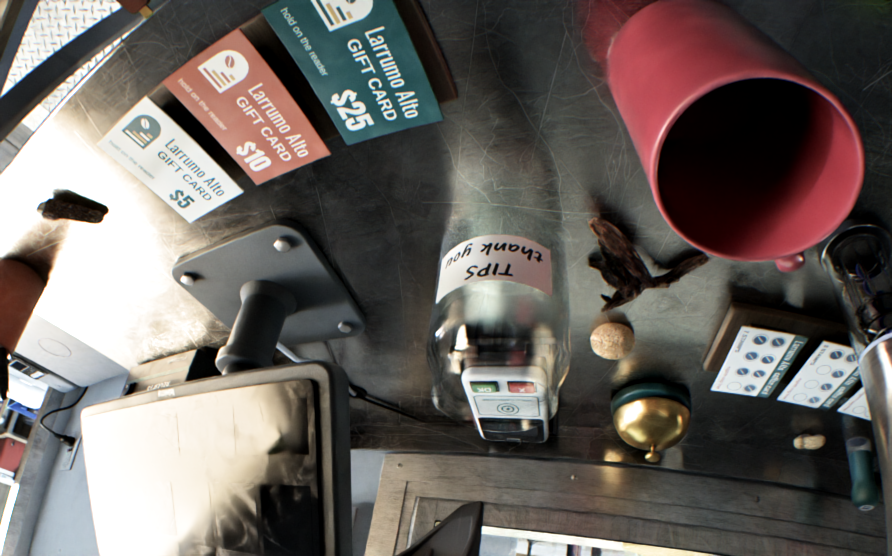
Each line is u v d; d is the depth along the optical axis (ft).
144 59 0.393
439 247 0.809
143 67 0.410
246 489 0.804
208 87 0.424
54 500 3.234
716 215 0.334
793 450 0.990
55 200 0.717
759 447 1.066
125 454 0.980
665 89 0.199
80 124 0.519
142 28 0.330
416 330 1.143
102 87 0.439
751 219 0.302
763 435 1.005
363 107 0.450
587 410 1.296
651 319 0.797
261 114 0.480
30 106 0.589
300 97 0.472
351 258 0.905
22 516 3.218
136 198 0.750
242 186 0.715
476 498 1.584
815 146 0.168
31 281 1.011
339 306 1.066
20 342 2.298
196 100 0.449
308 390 0.677
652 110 0.228
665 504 1.249
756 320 0.611
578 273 0.756
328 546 0.754
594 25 0.243
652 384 1.011
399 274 0.929
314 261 0.904
